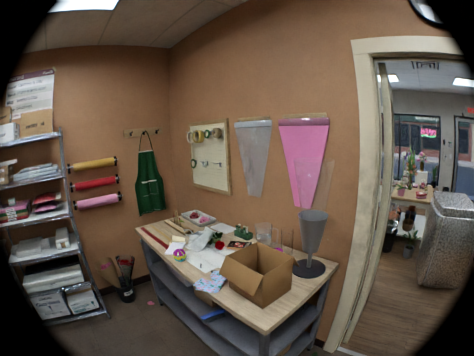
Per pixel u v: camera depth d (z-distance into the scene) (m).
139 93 2.143
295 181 1.358
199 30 1.844
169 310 1.912
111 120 1.975
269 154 1.503
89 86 1.740
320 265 1.189
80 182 1.750
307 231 1.090
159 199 2.388
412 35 0.686
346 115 1.077
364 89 0.958
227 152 1.759
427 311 1.293
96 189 1.935
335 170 1.179
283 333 1.095
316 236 1.086
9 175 1.048
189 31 1.895
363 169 1.042
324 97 1.149
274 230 1.570
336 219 1.210
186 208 2.449
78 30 1.244
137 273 2.290
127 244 2.203
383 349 1.107
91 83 1.749
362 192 1.061
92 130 1.845
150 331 1.573
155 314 1.824
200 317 1.266
